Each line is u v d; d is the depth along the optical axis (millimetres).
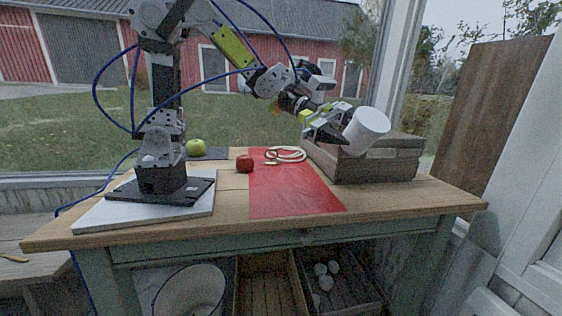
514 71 810
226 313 875
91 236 330
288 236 467
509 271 488
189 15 343
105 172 892
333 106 423
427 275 626
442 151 1043
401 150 567
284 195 491
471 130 942
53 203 863
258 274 1061
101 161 2523
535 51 762
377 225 514
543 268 443
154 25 331
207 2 342
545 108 428
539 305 439
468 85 922
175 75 381
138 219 356
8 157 2424
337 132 381
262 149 884
